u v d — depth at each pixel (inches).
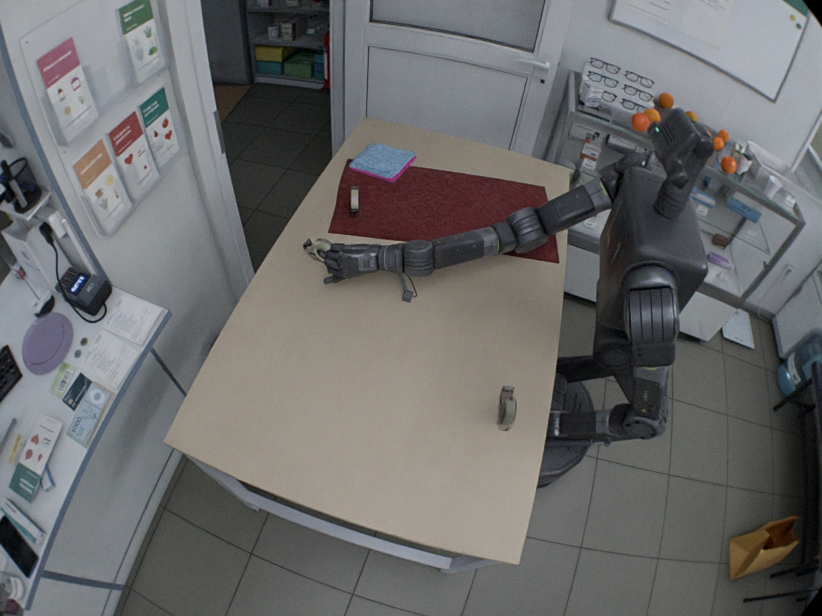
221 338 40.93
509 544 31.67
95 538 42.28
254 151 109.02
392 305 44.45
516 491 34.36
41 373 32.37
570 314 84.87
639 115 53.80
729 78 53.72
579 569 56.69
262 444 35.38
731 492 62.84
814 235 65.66
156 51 32.84
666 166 25.79
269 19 123.17
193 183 49.52
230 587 52.46
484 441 36.89
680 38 52.76
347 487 33.91
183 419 35.85
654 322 26.83
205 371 38.78
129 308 37.36
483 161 59.47
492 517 33.01
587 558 57.71
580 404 62.84
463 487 34.45
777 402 74.35
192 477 61.77
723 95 56.77
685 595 52.06
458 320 43.92
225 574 53.55
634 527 60.40
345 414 37.60
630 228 31.06
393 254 40.34
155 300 48.92
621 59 61.19
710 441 69.36
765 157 55.99
